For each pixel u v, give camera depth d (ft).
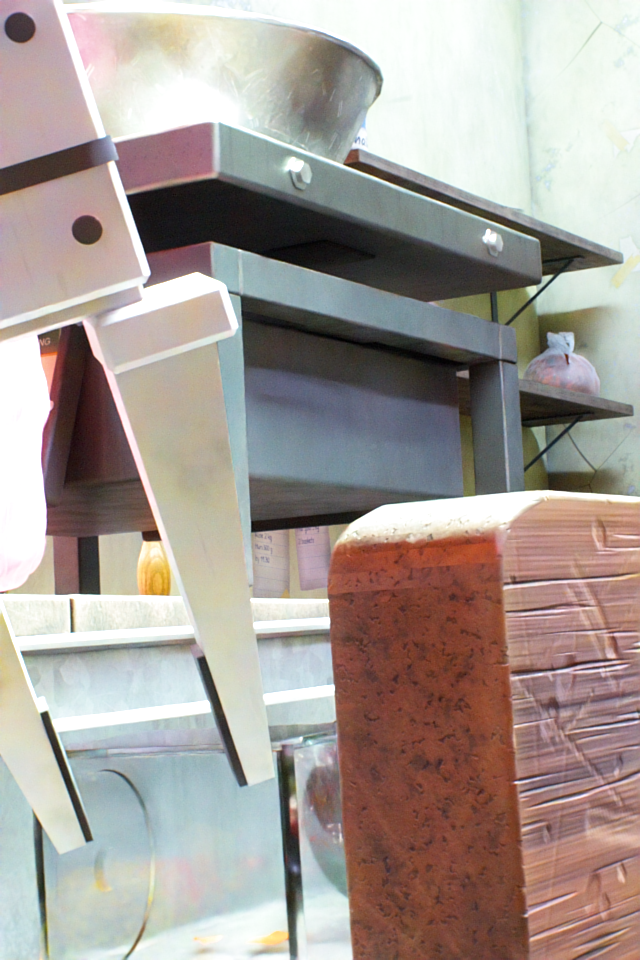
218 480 1.386
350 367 3.836
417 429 4.045
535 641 0.488
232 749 1.435
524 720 0.479
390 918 0.487
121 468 3.475
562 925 0.486
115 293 1.357
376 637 0.492
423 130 11.977
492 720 0.474
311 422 3.692
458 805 0.479
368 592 0.493
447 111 12.281
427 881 0.482
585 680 0.510
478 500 0.505
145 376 1.359
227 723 1.432
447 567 0.483
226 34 3.685
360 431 3.845
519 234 4.217
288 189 3.421
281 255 3.834
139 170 3.317
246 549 3.290
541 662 0.490
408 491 3.991
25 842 2.117
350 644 0.496
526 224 11.375
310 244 3.759
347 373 3.824
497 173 12.814
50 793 1.408
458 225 3.969
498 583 0.476
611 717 0.522
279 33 3.744
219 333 1.352
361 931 0.492
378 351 3.938
